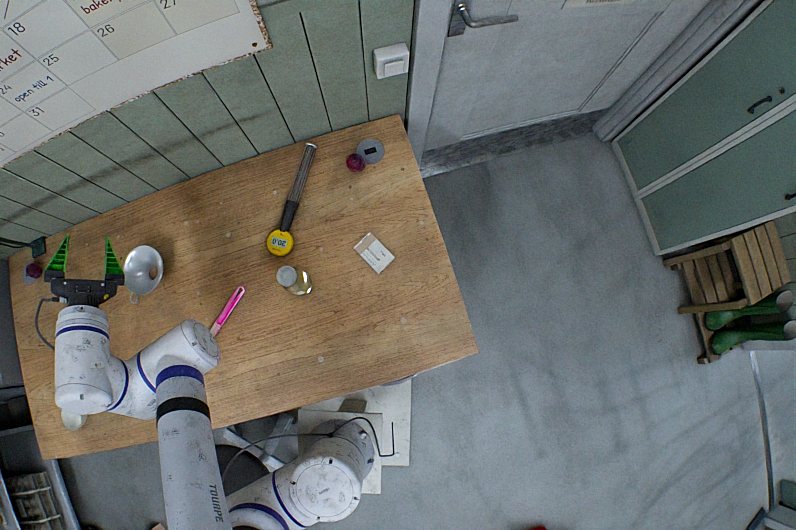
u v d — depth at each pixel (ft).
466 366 5.592
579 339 5.672
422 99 3.430
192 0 1.689
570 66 4.142
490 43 3.325
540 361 5.613
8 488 4.201
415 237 3.434
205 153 3.225
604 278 5.830
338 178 3.511
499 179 6.058
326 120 3.403
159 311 3.290
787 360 5.618
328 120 3.426
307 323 3.301
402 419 5.418
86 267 3.340
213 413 3.156
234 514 2.371
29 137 2.022
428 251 3.416
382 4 2.223
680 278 5.850
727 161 3.896
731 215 4.068
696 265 5.632
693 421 5.453
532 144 6.160
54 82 1.741
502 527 5.189
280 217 3.446
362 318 3.315
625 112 5.326
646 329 5.705
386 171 3.528
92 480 5.135
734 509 5.151
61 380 1.657
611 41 3.755
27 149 2.111
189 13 1.762
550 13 3.048
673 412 5.482
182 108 2.541
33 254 3.310
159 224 3.421
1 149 1.963
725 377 5.574
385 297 3.347
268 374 3.224
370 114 3.532
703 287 5.572
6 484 4.188
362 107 3.374
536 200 6.014
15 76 1.537
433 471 5.334
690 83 4.057
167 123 2.632
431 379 5.556
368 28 2.409
